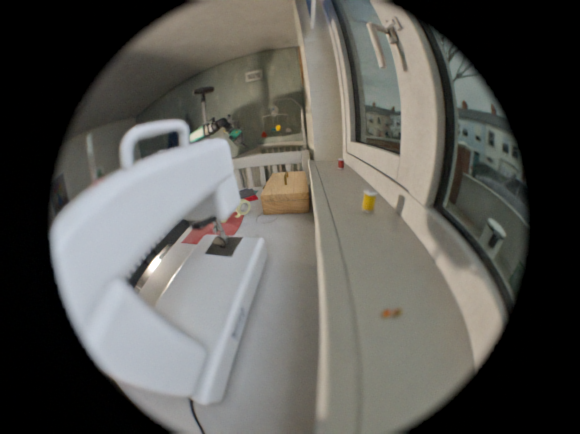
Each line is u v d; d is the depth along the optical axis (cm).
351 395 5.5
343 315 12.8
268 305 25.4
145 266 91.6
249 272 25.1
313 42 37.5
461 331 5.2
